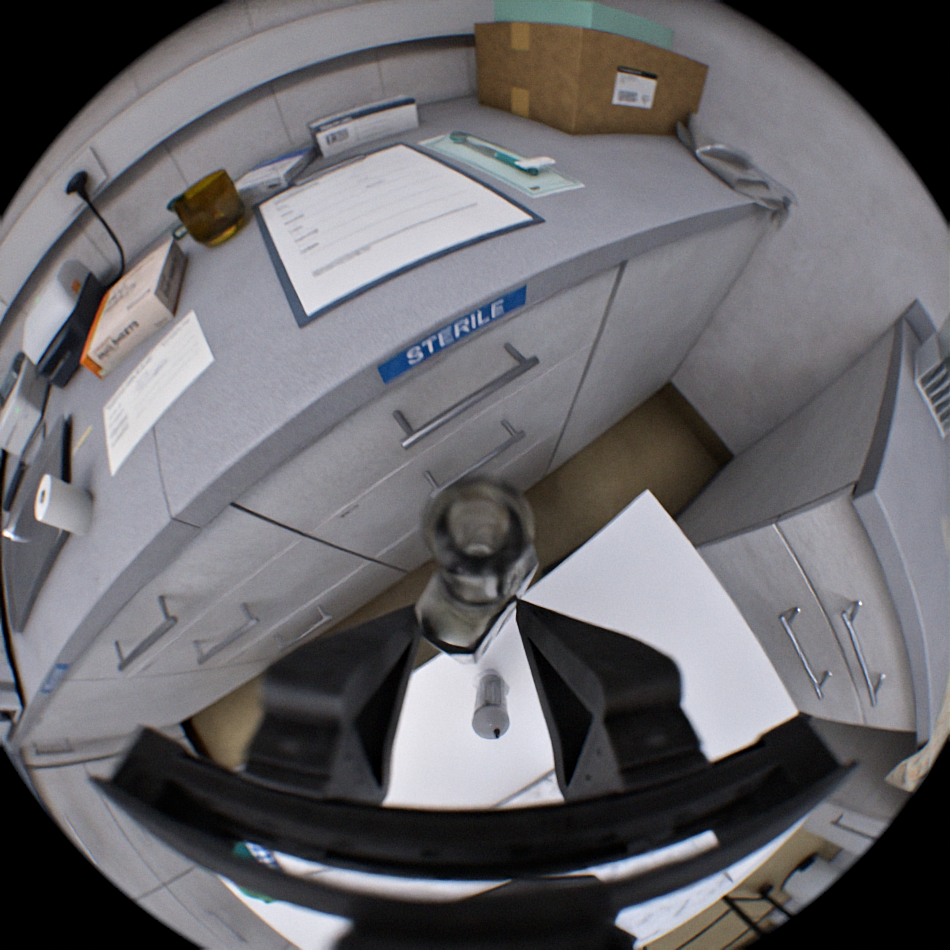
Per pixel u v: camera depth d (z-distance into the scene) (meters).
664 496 1.106
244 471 0.224
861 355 0.437
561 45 0.214
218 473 0.207
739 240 0.459
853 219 0.265
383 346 0.229
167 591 0.285
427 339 0.241
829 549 0.284
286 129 0.368
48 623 0.169
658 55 0.207
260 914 0.172
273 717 0.058
